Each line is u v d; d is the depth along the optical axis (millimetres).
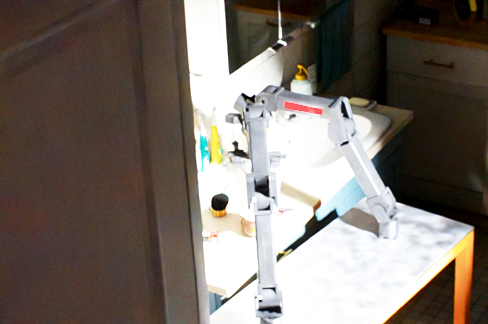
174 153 2496
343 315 3269
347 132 3511
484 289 4878
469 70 5064
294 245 3862
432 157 5359
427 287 4910
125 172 2368
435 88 5189
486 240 5209
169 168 2492
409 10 5208
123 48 2285
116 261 2408
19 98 2059
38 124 2115
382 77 5387
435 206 5490
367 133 4363
